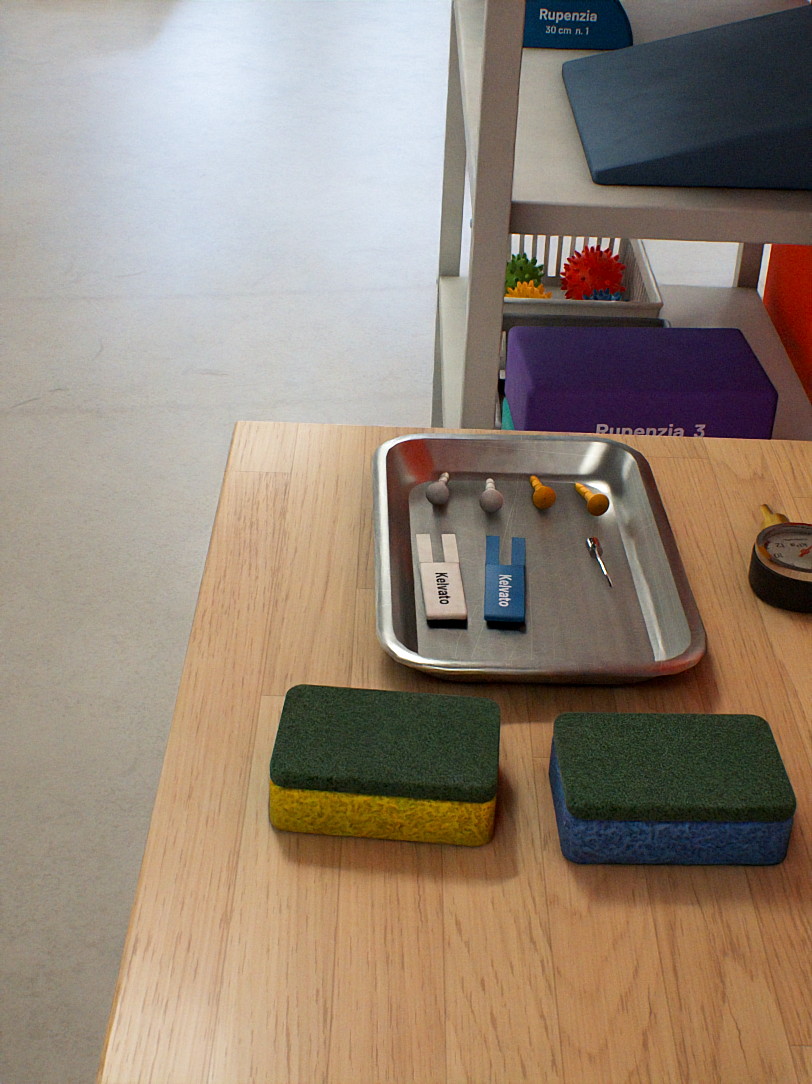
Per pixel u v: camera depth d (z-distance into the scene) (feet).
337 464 3.176
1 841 6.597
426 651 2.630
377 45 17.800
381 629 2.559
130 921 2.095
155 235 12.559
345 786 2.195
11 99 15.531
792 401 6.469
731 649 2.676
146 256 12.175
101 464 9.364
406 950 2.066
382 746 2.253
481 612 2.734
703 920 2.132
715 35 5.421
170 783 2.330
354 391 10.316
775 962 2.072
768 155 4.547
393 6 19.411
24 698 7.426
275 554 2.879
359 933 2.089
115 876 6.447
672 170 4.571
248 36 17.927
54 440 9.595
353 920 2.108
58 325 11.027
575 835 2.188
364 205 13.327
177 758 2.379
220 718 2.465
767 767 2.245
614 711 2.518
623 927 2.116
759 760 2.257
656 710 2.524
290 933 2.084
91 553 8.525
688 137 4.626
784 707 2.543
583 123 4.961
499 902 2.147
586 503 3.069
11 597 8.138
